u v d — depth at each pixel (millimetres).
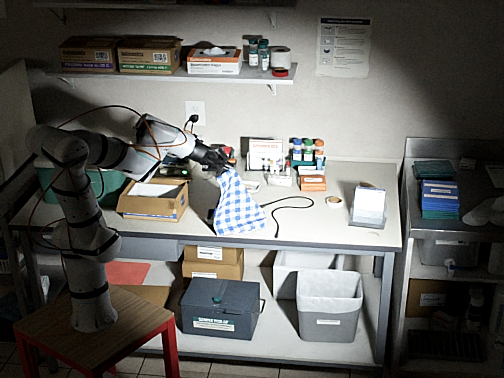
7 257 3195
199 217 2864
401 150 3240
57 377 3257
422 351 3184
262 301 3381
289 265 3542
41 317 2590
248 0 2805
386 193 3016
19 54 3251
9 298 3502
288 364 3309
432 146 3193
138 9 3072
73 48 2977
